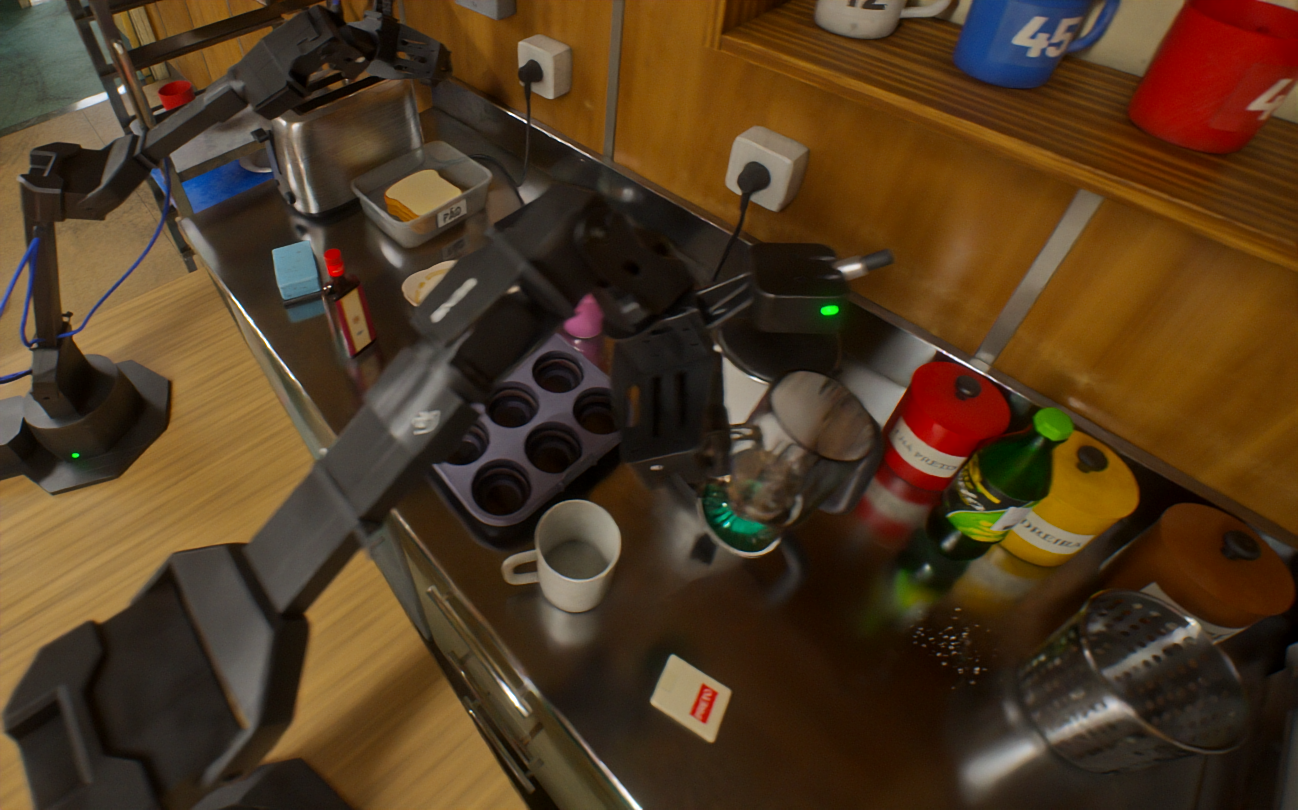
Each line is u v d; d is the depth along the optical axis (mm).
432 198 1100
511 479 730
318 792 562
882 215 759
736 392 612
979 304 712
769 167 799
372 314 955
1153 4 484
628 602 633
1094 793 490
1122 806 482
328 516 304
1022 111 471
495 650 810
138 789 247
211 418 897
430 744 597
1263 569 512
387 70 755
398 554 1068
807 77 546
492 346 321
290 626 289
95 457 841
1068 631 496
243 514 786
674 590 640
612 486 732
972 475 581
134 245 2492
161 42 1117
